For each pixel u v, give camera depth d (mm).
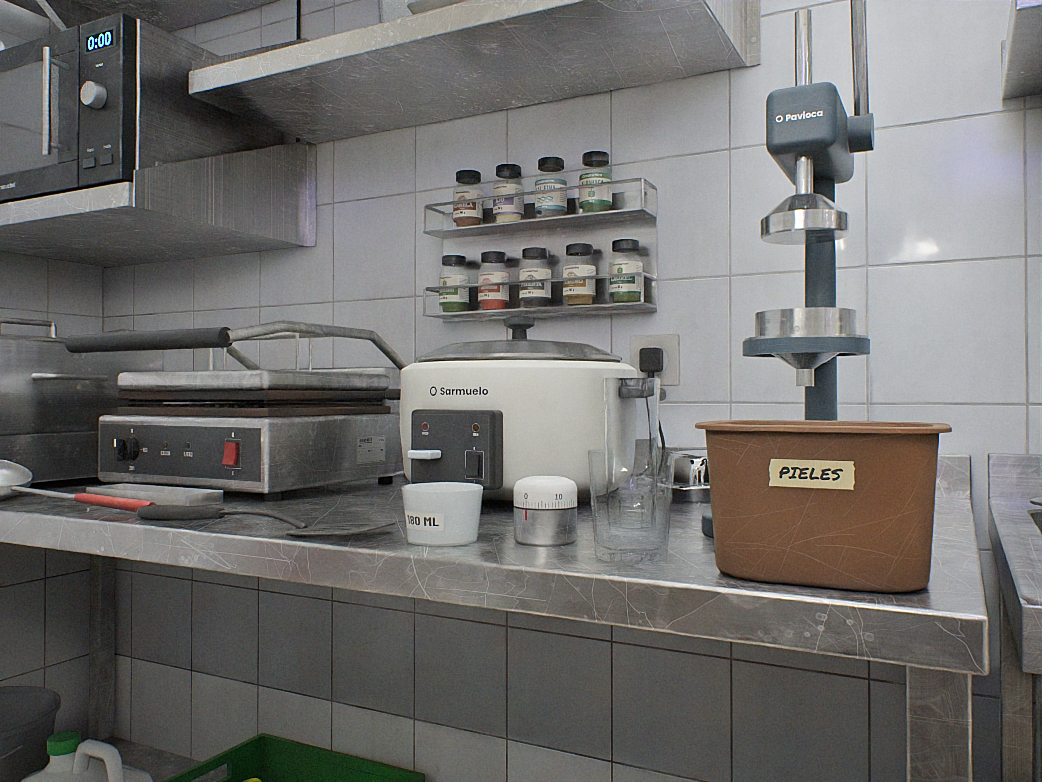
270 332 1084
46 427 1248
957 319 1169
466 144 1546
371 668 1631
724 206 1322
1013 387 1136
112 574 1957
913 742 563
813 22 1263
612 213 1338
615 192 1408
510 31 1179
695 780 1333
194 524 912
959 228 1169
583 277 1355
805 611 587
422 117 1544
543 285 1411
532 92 1417
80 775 1241
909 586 589
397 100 1455
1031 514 1011
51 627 1896
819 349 813
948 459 1152
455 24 1178
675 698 1349
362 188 1656
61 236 1607
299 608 1718
